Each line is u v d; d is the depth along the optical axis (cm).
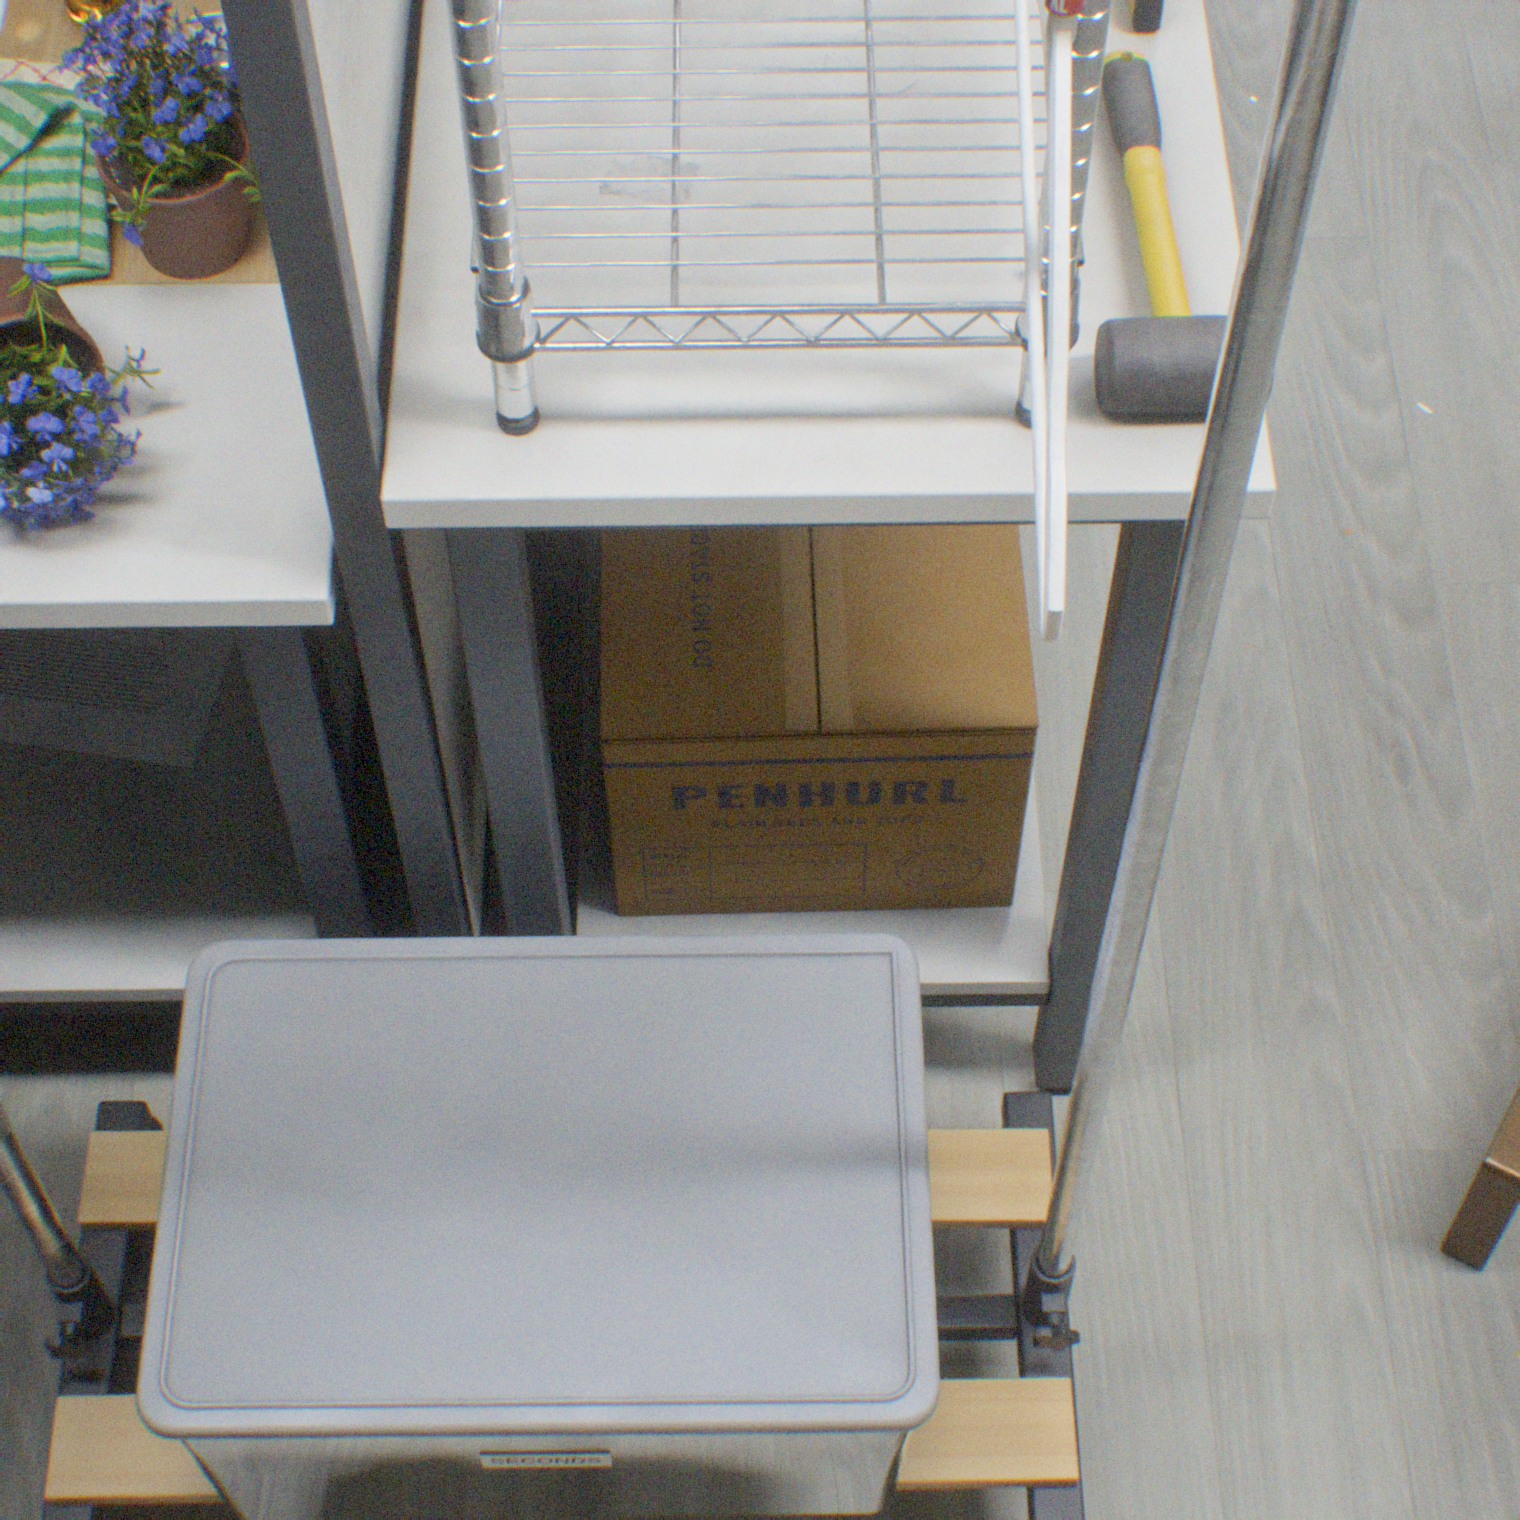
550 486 163.9
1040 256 154.4
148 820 229.5
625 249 174.8
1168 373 162.4
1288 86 107.1
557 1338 182.8
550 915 210.1
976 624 207.7
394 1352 182.4
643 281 173.2
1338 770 255.3
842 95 165.9
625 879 219.0
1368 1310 225.5
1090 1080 177.0
